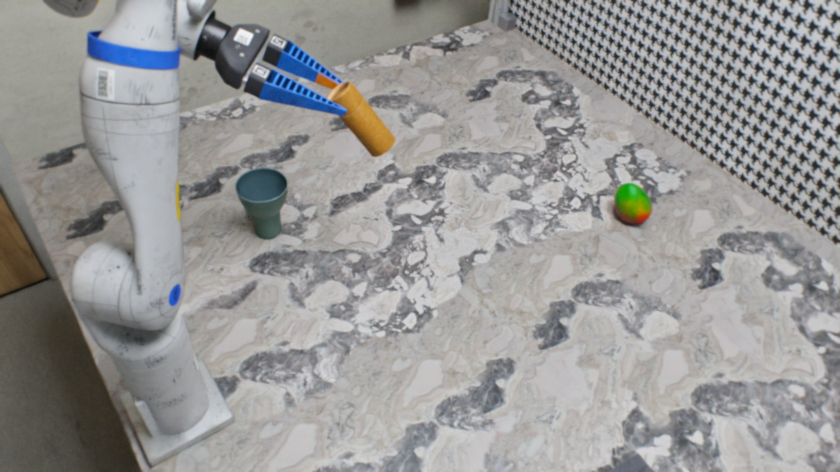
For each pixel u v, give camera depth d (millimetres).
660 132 1549
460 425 978
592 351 1091
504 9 1836
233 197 1284
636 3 1487
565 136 1510
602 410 1015
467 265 1205
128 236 1192
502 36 1816
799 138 1297
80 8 820
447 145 1453
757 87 1328
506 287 1175
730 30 1328
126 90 614
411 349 1066
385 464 927
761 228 1338
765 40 1278
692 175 1444
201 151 1374
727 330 1145
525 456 952
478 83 1639
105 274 702
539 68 1712
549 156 1453
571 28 1677
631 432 992
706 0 1346
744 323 1159
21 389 1763
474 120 1527
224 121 1452
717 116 1428
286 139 1424
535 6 1753
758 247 1298
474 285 1173
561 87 1655
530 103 1594
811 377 1089
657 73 1513
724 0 1314
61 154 1334
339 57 2157
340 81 941
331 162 1381
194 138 1402
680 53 1443
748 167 1414
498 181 1379
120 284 698
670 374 1071
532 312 1139
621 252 1259
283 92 863
